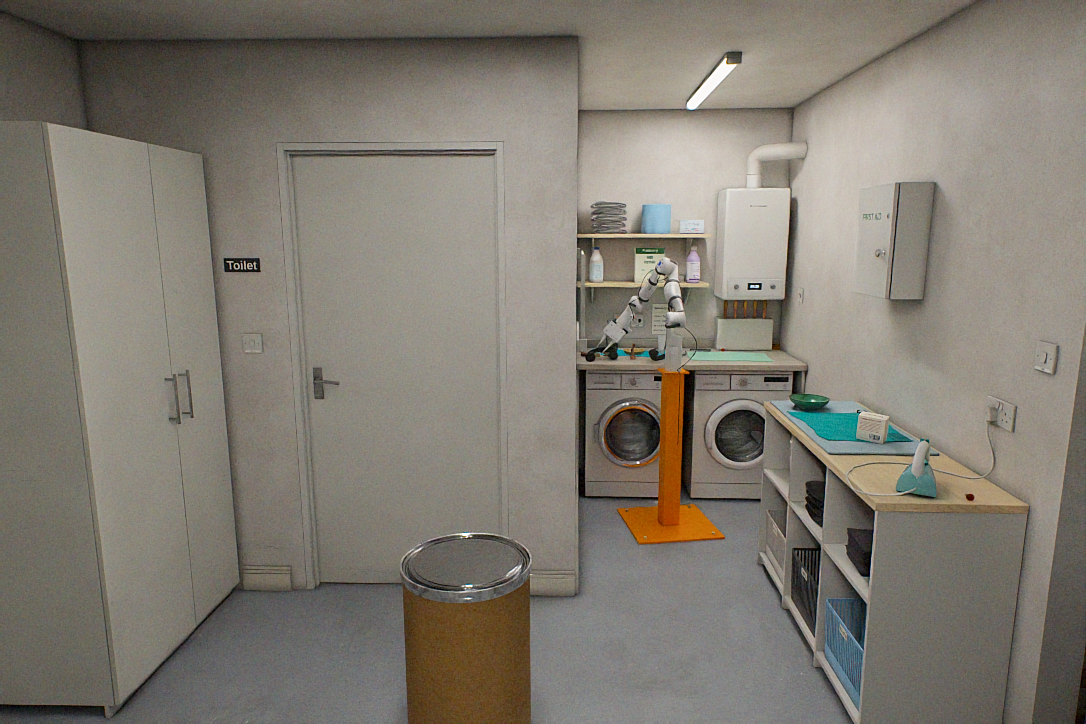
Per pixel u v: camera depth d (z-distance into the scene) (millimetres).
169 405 2813
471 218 3136
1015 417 2280
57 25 2798
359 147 3044
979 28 2507
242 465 3335
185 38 2969
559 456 3260
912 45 3002
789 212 4478
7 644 2503
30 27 2765
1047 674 2172
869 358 3405
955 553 2250
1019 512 2212
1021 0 2276
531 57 2947
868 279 3053
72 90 2988
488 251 3159
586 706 2588
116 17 2688
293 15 2649
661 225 4596
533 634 3048
